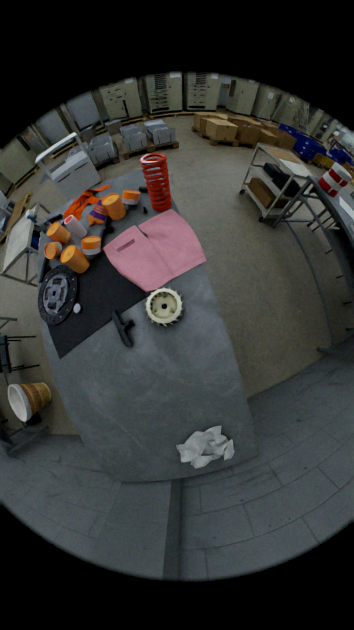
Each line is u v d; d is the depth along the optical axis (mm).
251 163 935
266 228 1421
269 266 1402
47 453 849
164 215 539
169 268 525
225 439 500
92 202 541
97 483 579
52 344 520
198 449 497
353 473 173
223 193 1438
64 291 500
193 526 278
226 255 1403
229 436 510
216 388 518
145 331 524
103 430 508
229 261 1401
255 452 506
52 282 501
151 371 519
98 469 735
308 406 815
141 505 350
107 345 521
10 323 1365
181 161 1466
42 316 505
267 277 1397
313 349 1373
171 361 521
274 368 1365
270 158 1502
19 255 603
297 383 1185
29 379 1339
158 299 501
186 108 1366
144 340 523
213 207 1426
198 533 234
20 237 620
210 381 519
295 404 923
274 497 316
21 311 1373
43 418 1320
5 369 880
